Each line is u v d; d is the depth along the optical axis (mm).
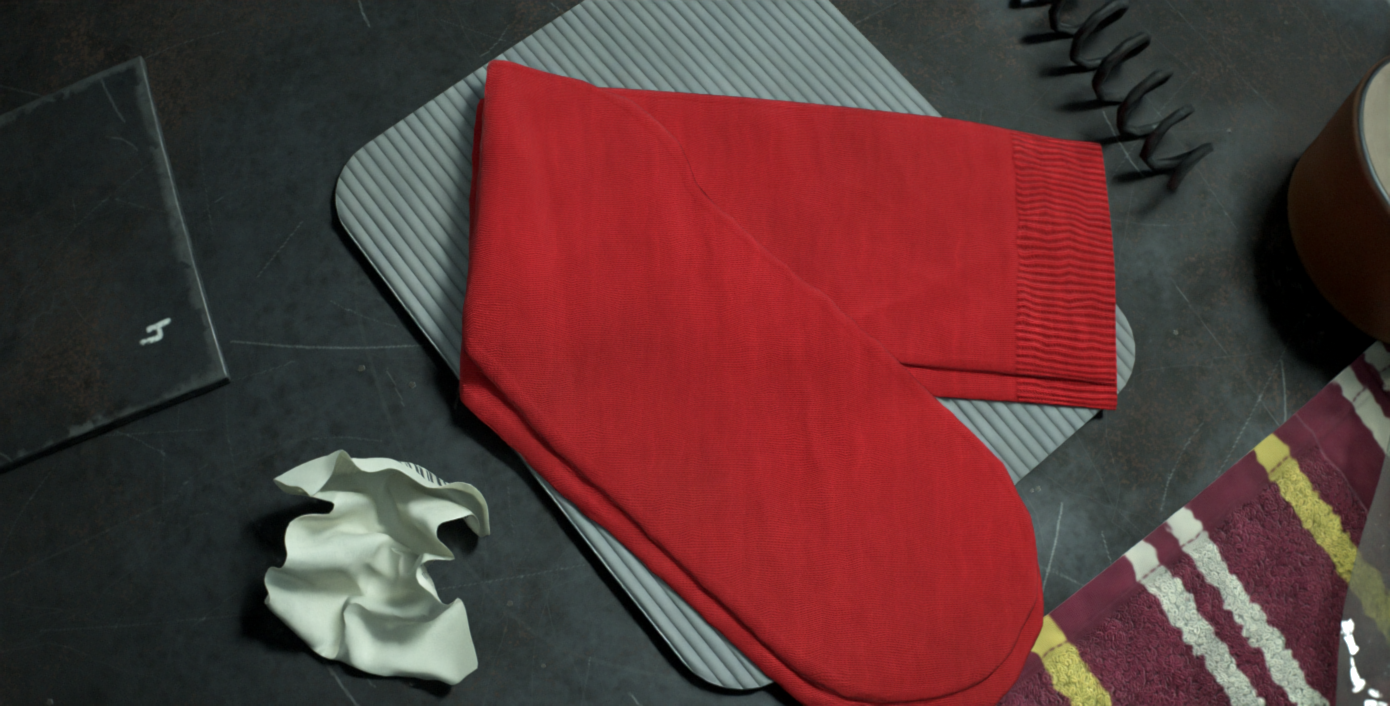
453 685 363
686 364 383
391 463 357
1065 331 392
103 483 378
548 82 410
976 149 411
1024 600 367
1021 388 388
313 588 363
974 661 359
